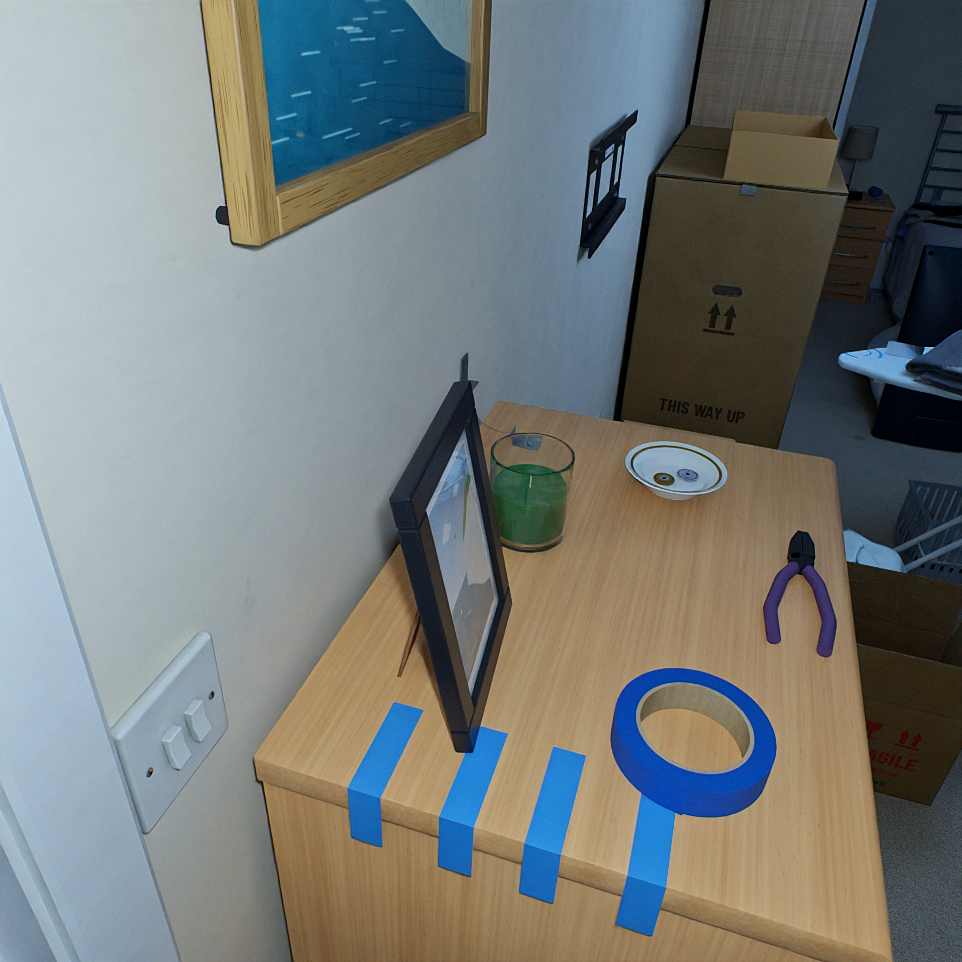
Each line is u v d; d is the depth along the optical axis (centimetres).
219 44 37.0
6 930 41.9
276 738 57.0
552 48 102.2
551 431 97.3
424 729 58.2
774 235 232.1
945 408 342.3
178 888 52.6
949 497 282.0
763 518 83.1
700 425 269.2
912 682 179.6
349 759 55.7
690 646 66.6
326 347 57.8
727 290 251.7
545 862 51.1
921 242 450.5
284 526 57.0
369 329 64.5
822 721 60.3
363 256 60.8
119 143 34.9
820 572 75.8
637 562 76.0
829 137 236.0
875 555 232.4
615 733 56.1
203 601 48.7
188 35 37.8
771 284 239.3
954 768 206.4
